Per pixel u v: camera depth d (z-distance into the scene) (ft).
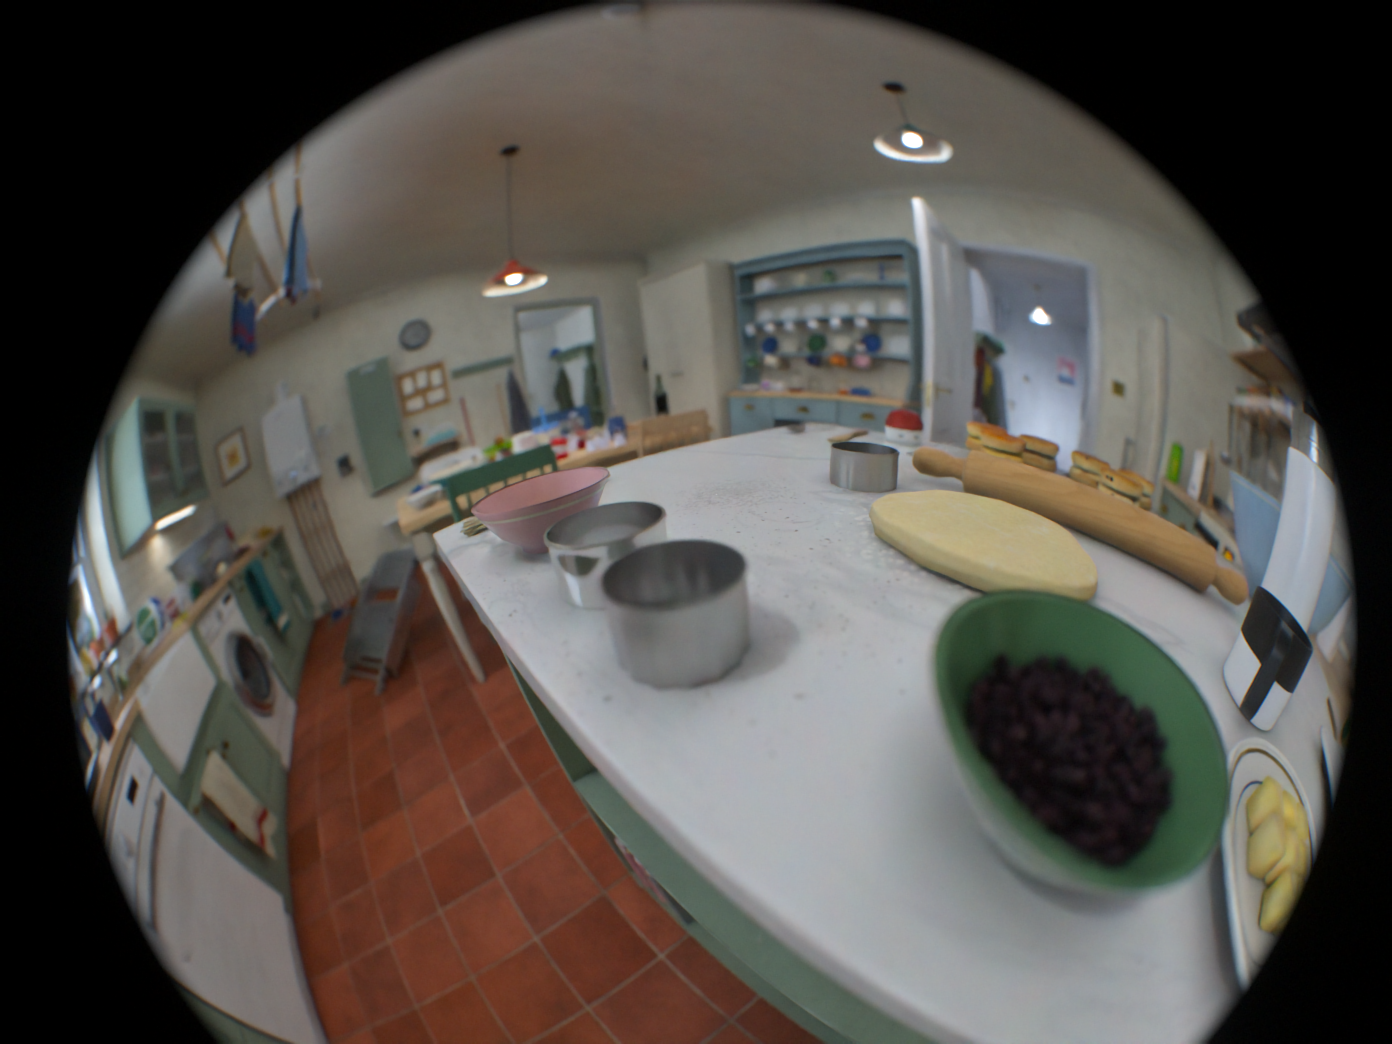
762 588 0.710
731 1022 1.918
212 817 1.307
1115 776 0.221
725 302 8.409
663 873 1.492
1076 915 0.199
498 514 0.785
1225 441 1.623
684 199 5.706
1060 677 0.328
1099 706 0.289
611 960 2.343
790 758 0.417
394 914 2.369
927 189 3.772
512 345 8.924
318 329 4.516
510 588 0.806
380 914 2.333
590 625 0.659
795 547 0.841
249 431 4.273
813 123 2.363
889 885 0.286
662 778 0.409
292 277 1.275
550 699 0.551
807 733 0.442
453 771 3.892
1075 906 0.207
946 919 0.247
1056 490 0.877
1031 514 0.810
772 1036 1.788
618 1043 1.766
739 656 0.538
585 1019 1.906
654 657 0.490
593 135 2.512
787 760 0.415
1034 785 0.257
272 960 0.977
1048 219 2.495
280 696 4.218
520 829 3.331
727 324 8.804
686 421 5.105
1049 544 0.656
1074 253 2.663
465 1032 1.600
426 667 5.562
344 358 5.609
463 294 7.040
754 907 0.321
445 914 2.499
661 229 7.558
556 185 3.979
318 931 1.884
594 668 0.566
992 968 0.195
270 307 2.404
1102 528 0.799
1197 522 1.768
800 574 0.742
